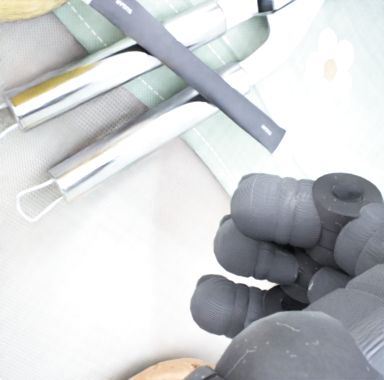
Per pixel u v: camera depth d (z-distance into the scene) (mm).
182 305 258
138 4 185
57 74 188
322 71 262
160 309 252
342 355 57
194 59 199
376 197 109
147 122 206
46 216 213
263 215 110
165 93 223
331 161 280
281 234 111
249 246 124
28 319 221
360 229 103
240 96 212
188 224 248
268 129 221
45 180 209
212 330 132
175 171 238
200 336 268
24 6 134
